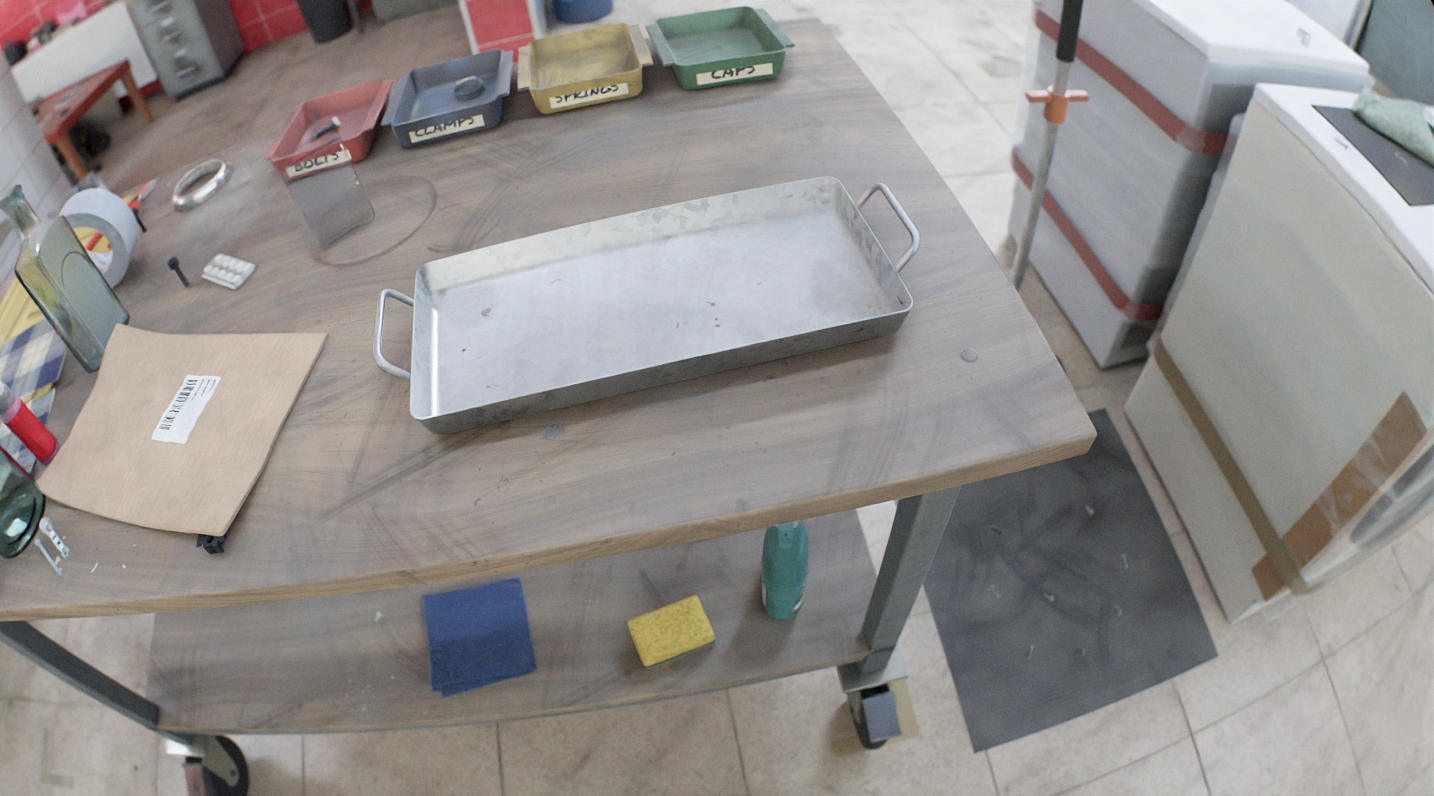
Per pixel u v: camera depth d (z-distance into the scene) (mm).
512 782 1163
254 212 769
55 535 509
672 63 777
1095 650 1181
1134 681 1129
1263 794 927
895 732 1011
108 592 470
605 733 1210
